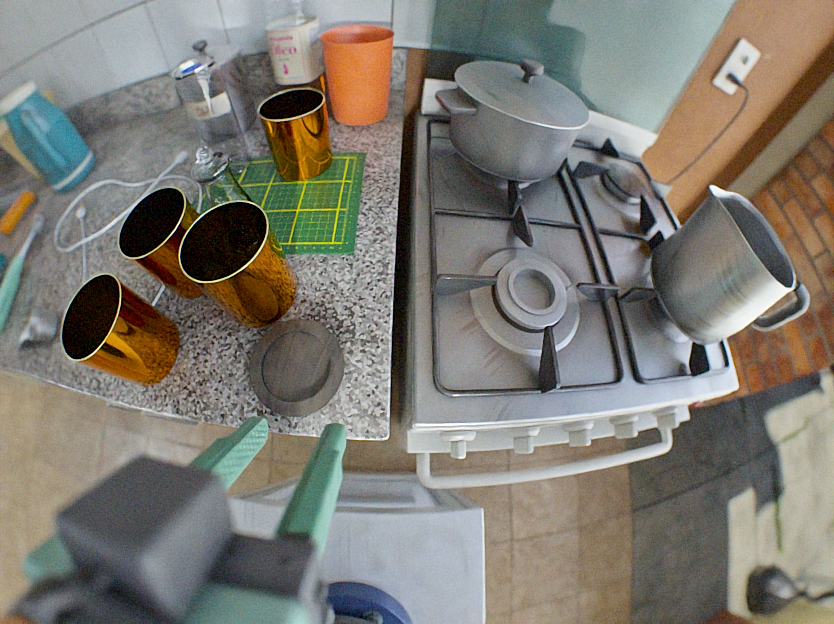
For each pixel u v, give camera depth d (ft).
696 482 3.250
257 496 1.259
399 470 3.234
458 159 1.448
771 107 1.192
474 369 0.981
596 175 1.535
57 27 0.659
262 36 1.224
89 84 1.085
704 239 0.803
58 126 0.838
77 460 2.501
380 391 0.843
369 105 1.287
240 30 1.158
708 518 2.964
